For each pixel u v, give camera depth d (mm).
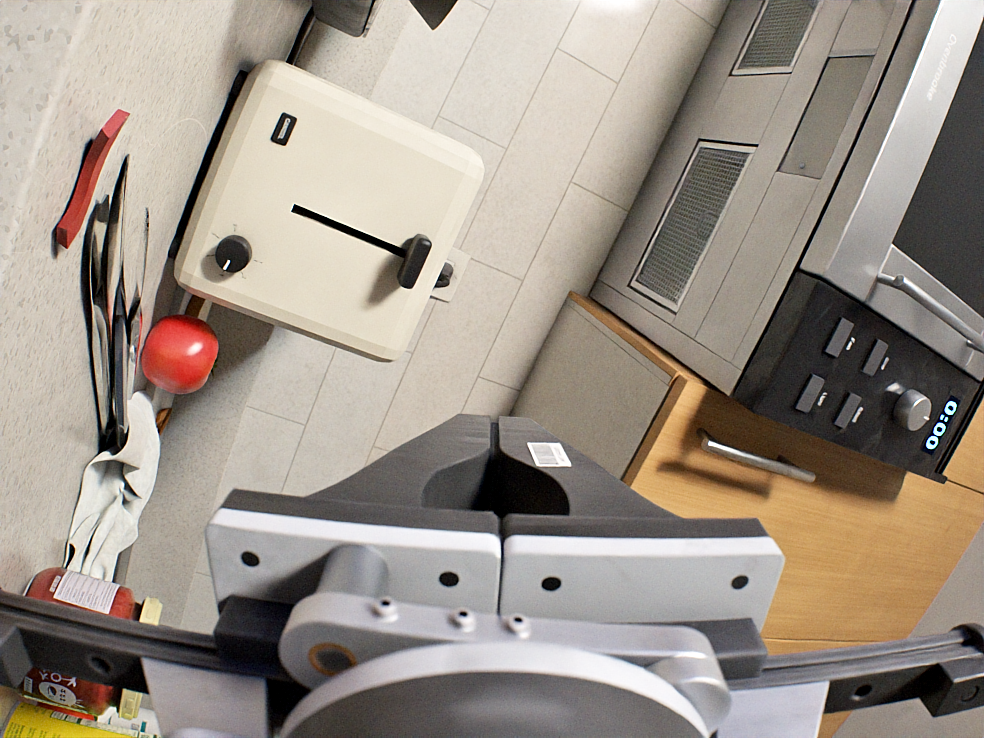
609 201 875
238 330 743
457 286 838
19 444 189
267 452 812
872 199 532
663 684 64
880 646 91
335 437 840
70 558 325
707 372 625
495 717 51
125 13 152
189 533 791
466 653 59
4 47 123
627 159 866
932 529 861
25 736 228
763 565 89
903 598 898
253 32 356
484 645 60
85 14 129
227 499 85
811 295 541
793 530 731
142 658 73
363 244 414
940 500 843
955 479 842
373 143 397
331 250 407
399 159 405
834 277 542
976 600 1242
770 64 725
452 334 855
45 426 219
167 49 207
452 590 85
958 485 853
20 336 164
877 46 557
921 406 611
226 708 69
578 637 70
